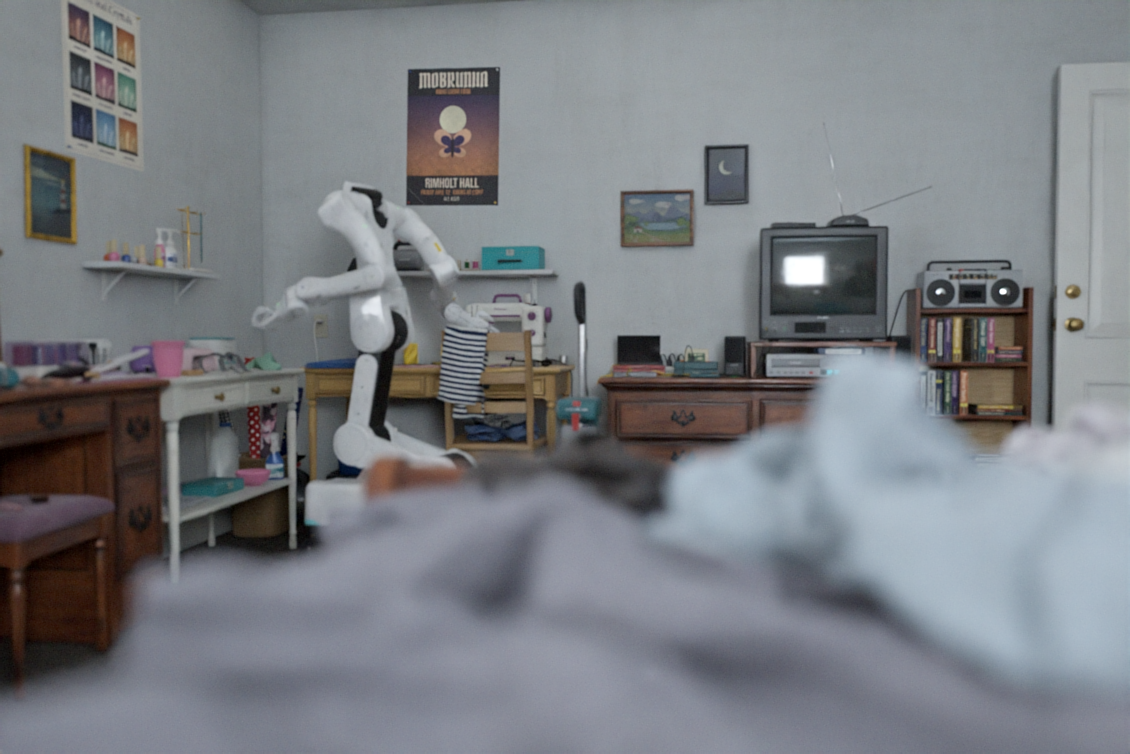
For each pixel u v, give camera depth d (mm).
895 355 3975
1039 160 4164
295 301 3351
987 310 4022
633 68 4402
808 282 3845
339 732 546
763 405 3900
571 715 471
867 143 4265
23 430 2346
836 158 4287
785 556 750
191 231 4035
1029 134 4166
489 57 4497
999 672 528
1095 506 592
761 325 3877
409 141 4568
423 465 1388
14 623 2289
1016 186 4181
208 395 3232
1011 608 552
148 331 3722
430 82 4542
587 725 461
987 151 4193
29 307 3059
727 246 4371
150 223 3733
